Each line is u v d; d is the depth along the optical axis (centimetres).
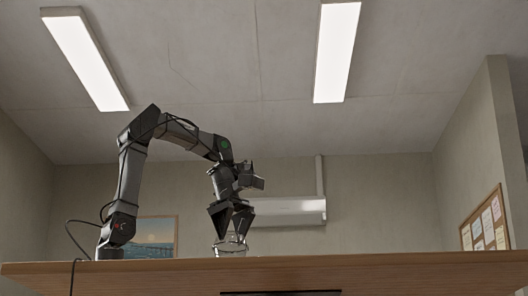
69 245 579.5
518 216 387.7
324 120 519.9
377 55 426.2
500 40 411.4
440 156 553.7
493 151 417.0
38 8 374.9
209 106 494.3
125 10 376.7
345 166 586.5
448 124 525.4
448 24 393.5
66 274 107.4
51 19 373.9
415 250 554.2
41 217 570.3
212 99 483.3
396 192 574.0
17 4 371.2
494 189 411.7
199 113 505.7
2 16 382.3
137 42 408.9
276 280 114.1
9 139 508.9
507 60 434.9
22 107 494.8
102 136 546.8
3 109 498.0
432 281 116.2
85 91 470.5
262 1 369.3
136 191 131.1
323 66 425.9
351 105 495.0
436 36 405.8
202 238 572.5
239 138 552.4
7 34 400.3
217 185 149.0
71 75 448.3
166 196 589.3
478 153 448.3
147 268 105.5
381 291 125.7
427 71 447.2
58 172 605.9
